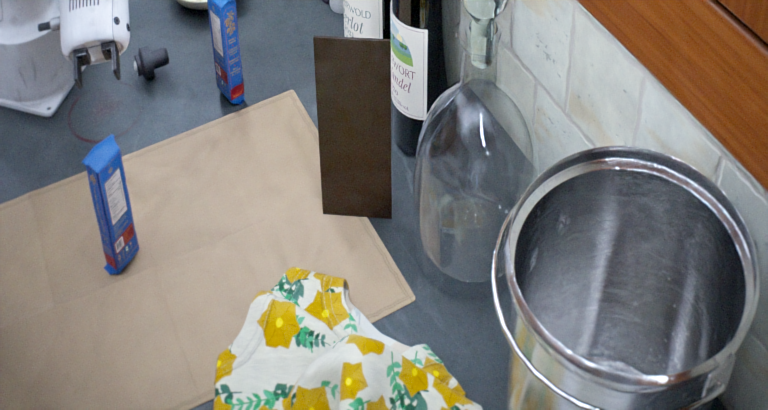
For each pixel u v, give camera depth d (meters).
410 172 0.944
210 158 0.959
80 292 0.817
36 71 1.002
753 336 0.668
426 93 0.917
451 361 0.769
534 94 0.917
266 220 0.892
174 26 1.139
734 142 0.218
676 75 0.235
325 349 0.751
